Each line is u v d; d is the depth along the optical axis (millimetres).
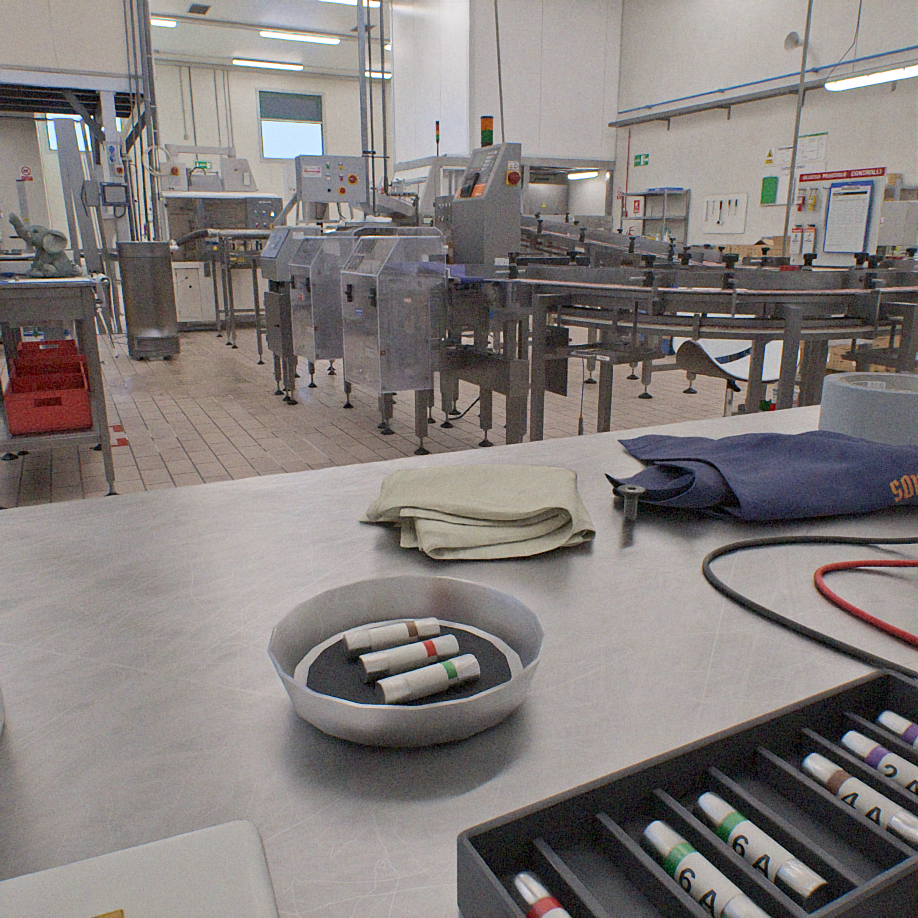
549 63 11838
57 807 239
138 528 469
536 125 11992
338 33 15928
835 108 9121
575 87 12120
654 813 227
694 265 5080
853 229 3724
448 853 221
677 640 338
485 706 262
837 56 9018
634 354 2856
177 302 9202
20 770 256
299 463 3908
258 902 153
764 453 550
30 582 396
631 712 286
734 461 551
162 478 3668
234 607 368
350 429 4600
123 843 225
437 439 4369
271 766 257
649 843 209
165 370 6664
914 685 264
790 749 255
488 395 4152
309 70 19441
